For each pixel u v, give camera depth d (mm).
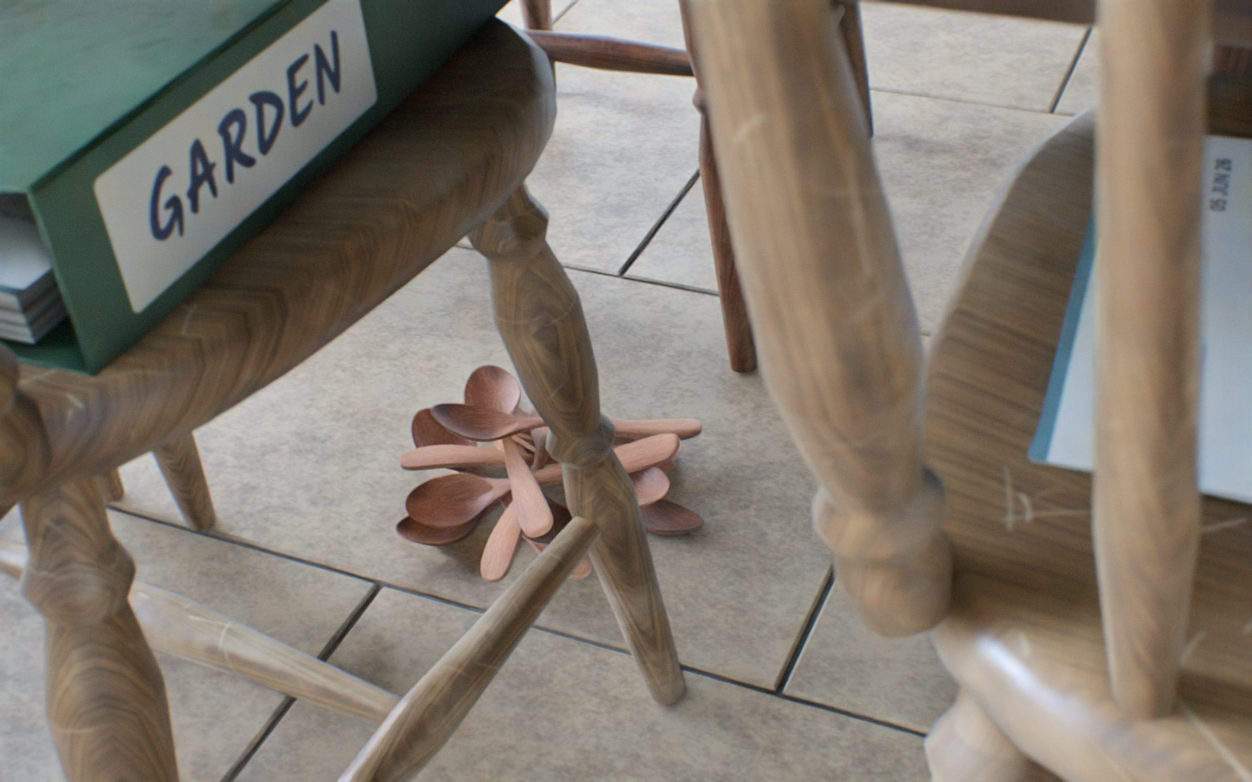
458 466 1132
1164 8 231
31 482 496
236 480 1182
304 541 1124
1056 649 406
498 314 774
